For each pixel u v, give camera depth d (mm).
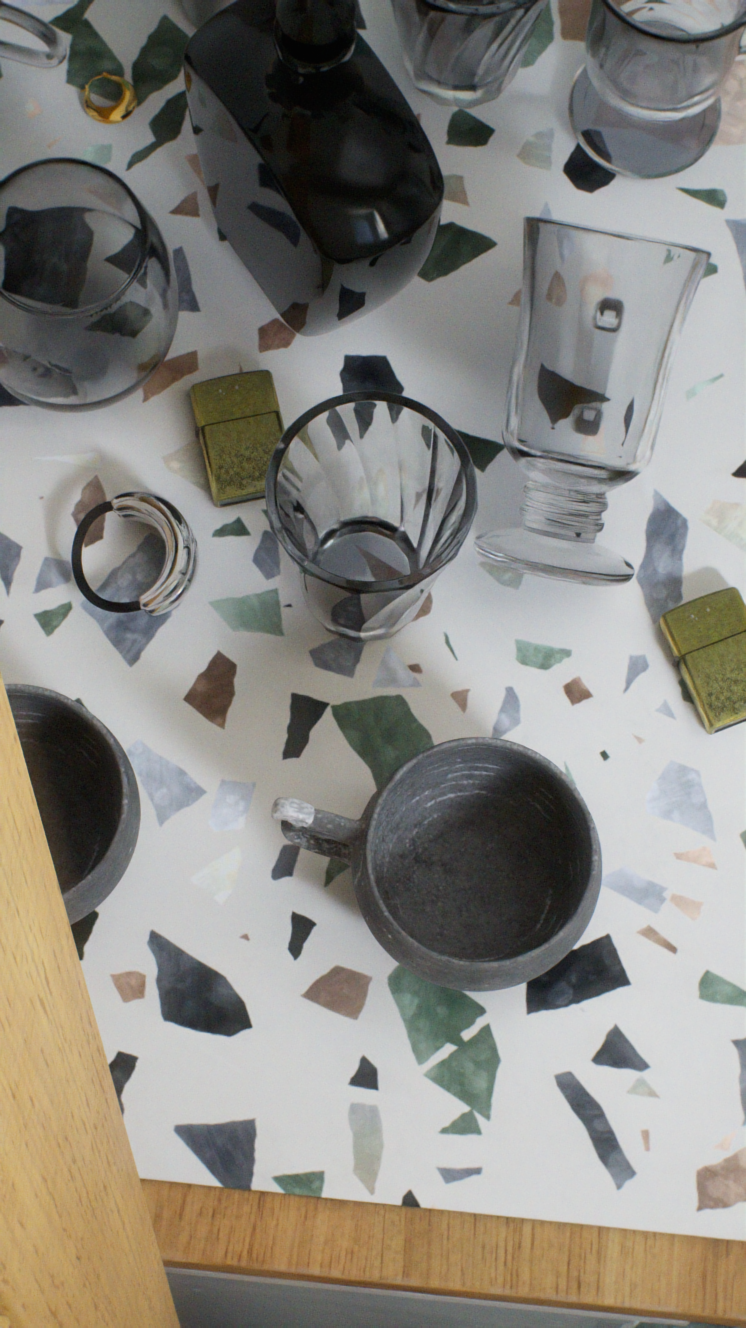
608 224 1493
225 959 1392
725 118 1509
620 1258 1362
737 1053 1385
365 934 1396
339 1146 1370
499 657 1433
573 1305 1368
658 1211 1365
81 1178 670
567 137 1505
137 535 1446
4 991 483
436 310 1479
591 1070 1381
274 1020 1385
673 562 1447
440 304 1480
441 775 1384
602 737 1423
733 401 1469
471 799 1395
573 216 1494
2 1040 488
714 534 1451
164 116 1505
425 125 1506
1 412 1462
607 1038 1385
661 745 1423
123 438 1459
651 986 1392
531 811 1390
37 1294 593
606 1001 1390
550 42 1519
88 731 1379
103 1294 775
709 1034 1387
